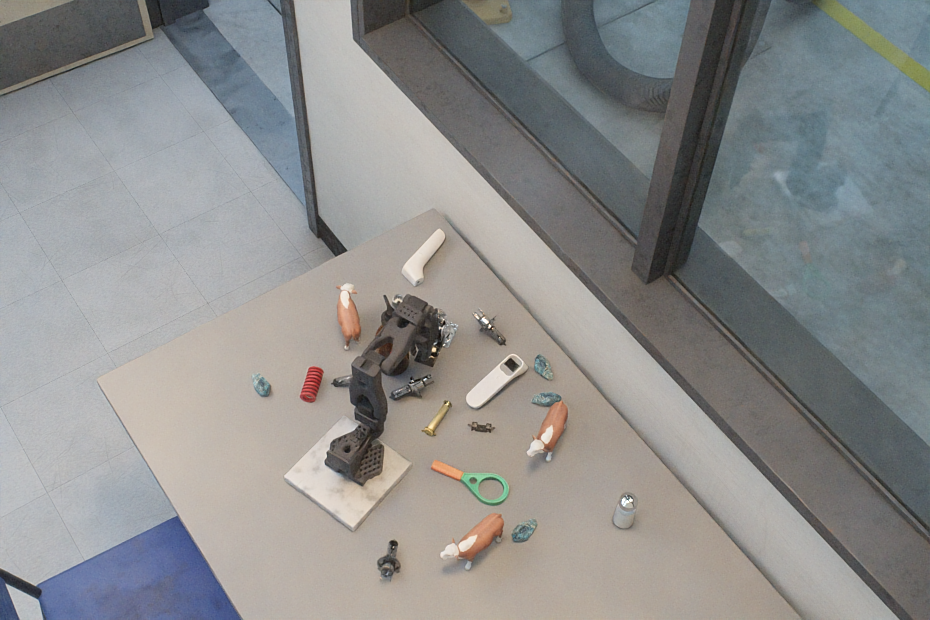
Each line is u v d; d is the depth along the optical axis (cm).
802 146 375.8
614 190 224.6
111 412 310.6
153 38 397.2
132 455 303.2
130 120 374.2
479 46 247.6
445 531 212.6
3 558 285.6
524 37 402.9
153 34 398.4
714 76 173.9
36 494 295.9
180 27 400.3
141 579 235.0
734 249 349.8
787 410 196.4
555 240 216.8
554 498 217.1
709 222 355.8
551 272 229.3
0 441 304.5
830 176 368.4
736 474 205.0
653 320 206.7
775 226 355.6
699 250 216.4
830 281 343.6
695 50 168.4
